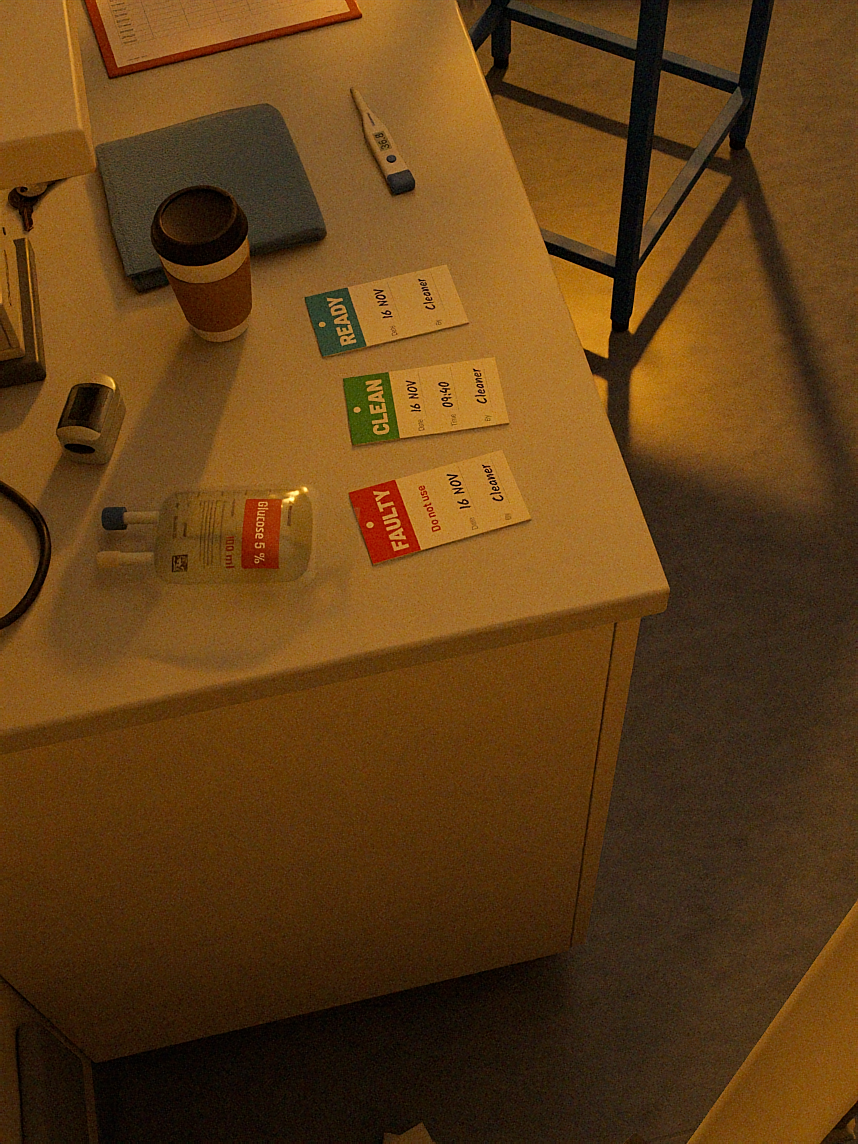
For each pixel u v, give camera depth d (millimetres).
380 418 992
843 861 1745
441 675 963
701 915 1715
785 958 1684
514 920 1456
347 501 958
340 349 1026
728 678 1882
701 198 2350
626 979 1677
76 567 937
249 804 1069
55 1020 1393
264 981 1439
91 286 1069
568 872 1368
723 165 2389
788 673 1883
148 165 1115
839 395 2125
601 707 1065
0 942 1189
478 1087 1618
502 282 1058
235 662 896
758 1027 1643
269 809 1085
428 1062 1634
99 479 974
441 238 1084
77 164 541
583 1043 1640
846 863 1743
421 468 971
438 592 918
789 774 1807
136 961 1303
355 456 978
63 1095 1305
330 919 1326
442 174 1120
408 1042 1646
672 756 1825
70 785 975
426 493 957
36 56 551
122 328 1046
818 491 2035
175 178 1107
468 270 1066
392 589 921
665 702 1866
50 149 532
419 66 1189
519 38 2576
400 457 976
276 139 1125
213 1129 1602
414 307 1046
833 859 1746
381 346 1029
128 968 1314
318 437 987
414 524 944
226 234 945
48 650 904
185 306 1000
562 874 1369
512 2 2422
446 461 973
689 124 2444
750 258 2276
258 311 1050
